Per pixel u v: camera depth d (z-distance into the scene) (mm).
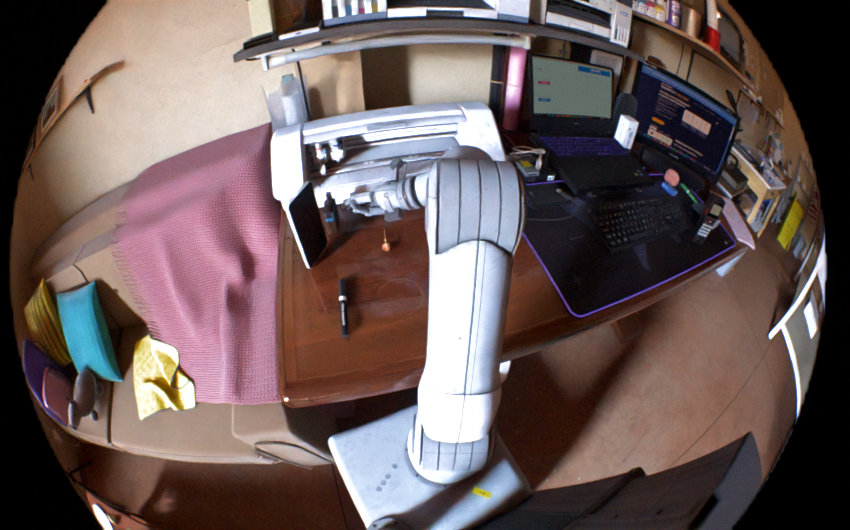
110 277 694
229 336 660
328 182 735
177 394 710
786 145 1425
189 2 478
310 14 647
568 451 1008
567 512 242
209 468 927
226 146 800
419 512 437
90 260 621
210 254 733
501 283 285
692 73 1000
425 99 1017
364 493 460
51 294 585
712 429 895
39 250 596
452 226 262
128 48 465
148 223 663
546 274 613
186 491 823
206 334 726
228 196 711
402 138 806
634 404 1093
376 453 513
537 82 790
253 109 867
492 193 253
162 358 765
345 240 681
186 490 827
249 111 867
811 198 1031
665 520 94
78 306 591
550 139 866
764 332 1164
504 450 513
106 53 407
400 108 760
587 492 271
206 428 667
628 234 659
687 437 918
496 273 278
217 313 737
